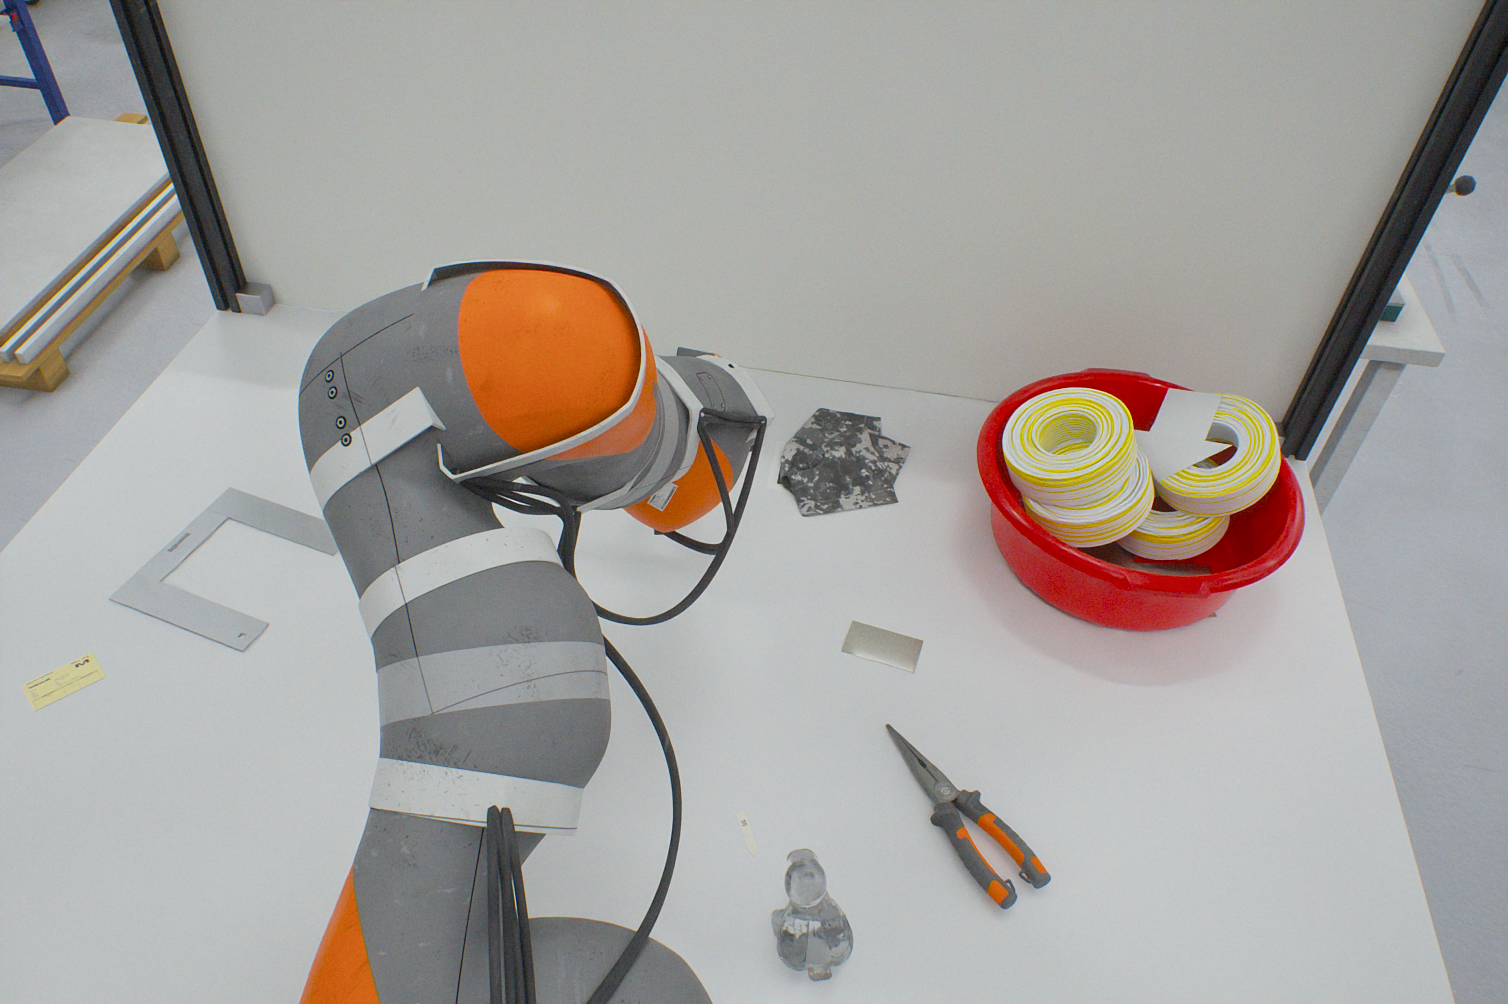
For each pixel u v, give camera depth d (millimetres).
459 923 593
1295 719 1290
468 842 601
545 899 1098
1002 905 1093
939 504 1519
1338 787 1227
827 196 1496
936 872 1135
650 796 1183
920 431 1626
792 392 1677
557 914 1087
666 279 1630
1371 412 1885
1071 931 1097
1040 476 1331
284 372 1660
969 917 1103
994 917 1104
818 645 1337
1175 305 1521
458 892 596
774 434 1607
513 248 1637
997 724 1267
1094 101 1351
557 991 588
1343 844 1178
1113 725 1273
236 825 1139
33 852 1110
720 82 1412
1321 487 2009
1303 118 1324
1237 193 1400
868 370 1681
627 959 610
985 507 1518
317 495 699
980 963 1071
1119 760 1240
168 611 1327
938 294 1571
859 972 1060
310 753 1203
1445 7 1219
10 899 1075
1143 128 1364
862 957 1070
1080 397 1391
